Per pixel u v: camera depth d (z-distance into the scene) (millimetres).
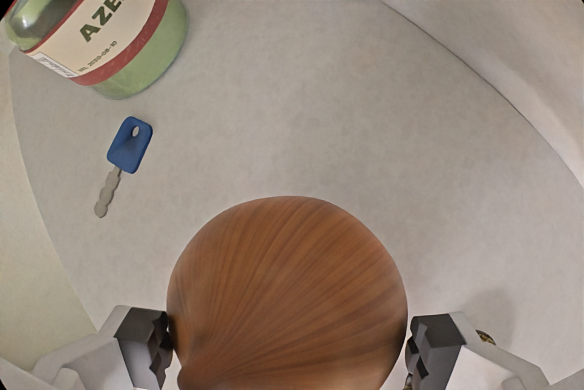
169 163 170
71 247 180
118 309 93
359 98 151
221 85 169
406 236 138
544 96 108
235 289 84
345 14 159
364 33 155
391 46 151
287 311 82
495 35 107
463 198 135
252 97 164
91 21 119
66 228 183
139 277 165
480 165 135
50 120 203
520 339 119
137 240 168
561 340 112
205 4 182
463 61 143
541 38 84
